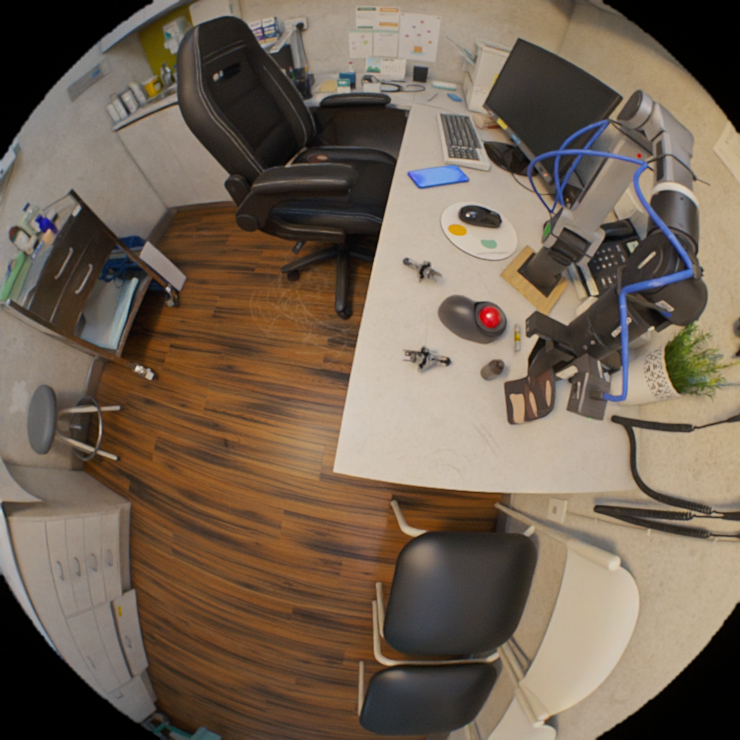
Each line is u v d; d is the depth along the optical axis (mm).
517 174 654
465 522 1041
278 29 606
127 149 880
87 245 640
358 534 1024
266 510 1039
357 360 477
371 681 484
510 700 396
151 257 1054
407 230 565
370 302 510
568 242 384
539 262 465
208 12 363
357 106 769
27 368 632
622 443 435
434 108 787
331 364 1231
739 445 173
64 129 363
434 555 594
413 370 474
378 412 452
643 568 300
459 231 565
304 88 753
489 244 558
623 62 240
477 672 474
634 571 320
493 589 549
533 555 602
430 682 460
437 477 423
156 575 884
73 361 960
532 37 526
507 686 460
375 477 422
